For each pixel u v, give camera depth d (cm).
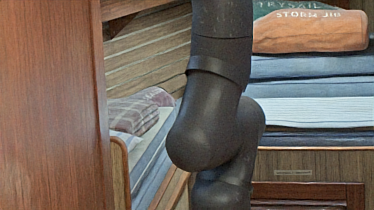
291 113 368.4
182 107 180.8
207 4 175.4
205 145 175.0
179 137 176.7
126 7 368.0
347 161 351.3
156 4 384.0
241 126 182.1
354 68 387.1
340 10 391.9
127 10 368.6
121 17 390.9
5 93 121.9
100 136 166.0
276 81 396.8
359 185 350.4
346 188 352.3
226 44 175.5
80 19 156.1
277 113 370.2
